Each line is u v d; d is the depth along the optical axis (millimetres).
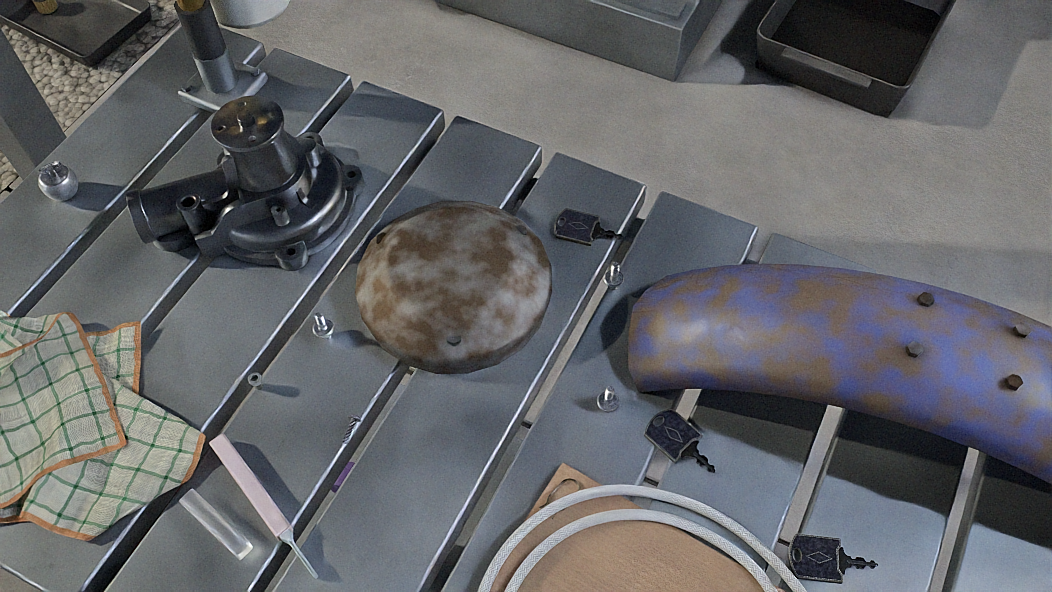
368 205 803
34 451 675
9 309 750
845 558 631
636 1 1880
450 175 820
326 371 716
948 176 1822
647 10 1877
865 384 599
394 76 1985
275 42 2045
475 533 647
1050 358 590
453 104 1940
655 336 687
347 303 749
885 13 2047
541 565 630
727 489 662
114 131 852
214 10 827
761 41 1907
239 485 656
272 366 719
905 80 1937
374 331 711
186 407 701
